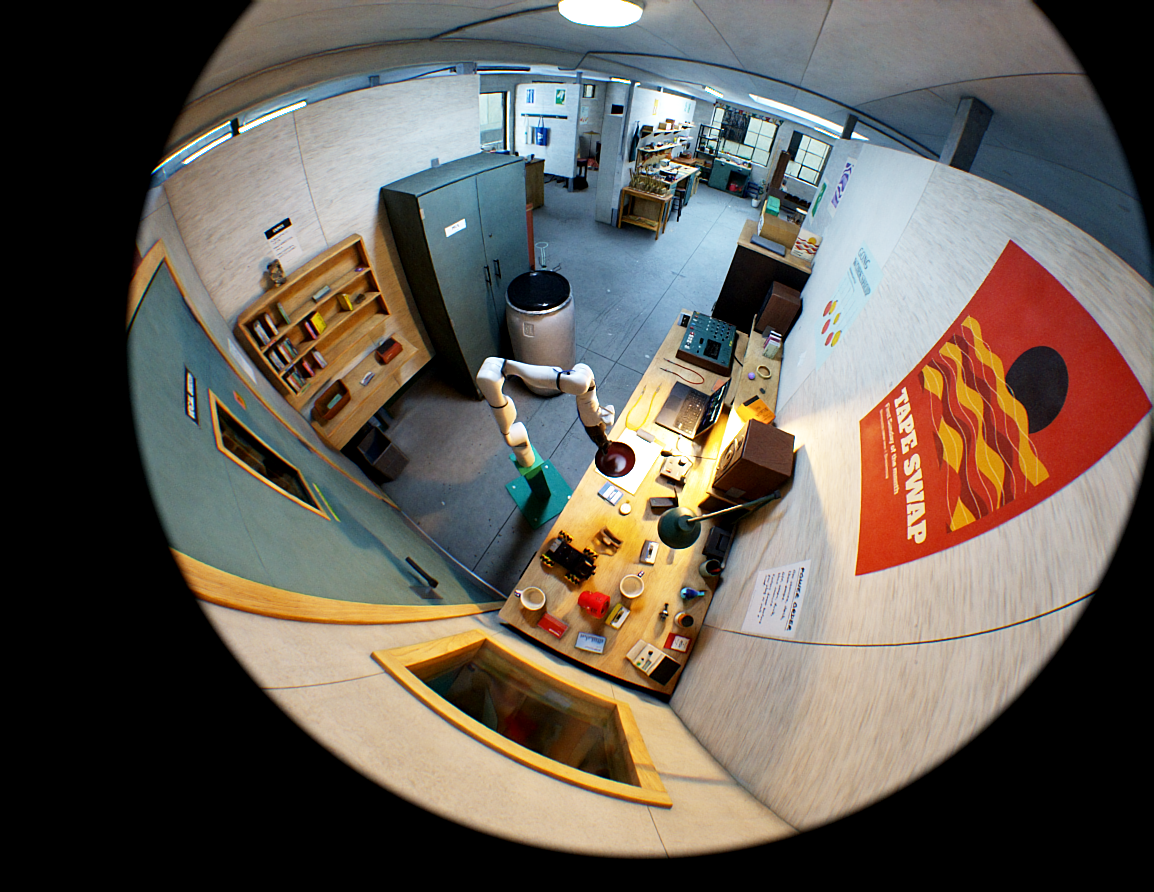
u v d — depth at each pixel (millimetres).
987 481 232
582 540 1099
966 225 419
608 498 1246
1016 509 159
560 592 924
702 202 6701
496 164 1489
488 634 631
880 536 409
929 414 431
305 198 783
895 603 272
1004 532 161
